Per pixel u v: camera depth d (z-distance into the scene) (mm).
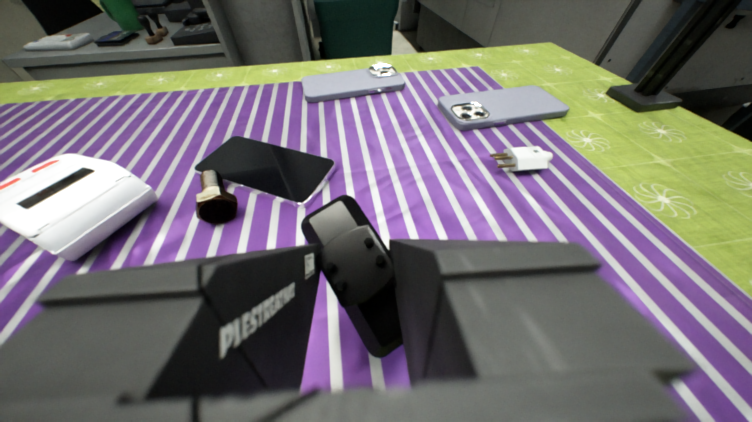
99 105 383
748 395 141
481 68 449
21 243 218
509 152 267
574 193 244
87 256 208
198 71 467
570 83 403
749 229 214
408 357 82
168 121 349
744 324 165
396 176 265
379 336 119
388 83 392
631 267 192
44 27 1093
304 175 256
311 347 160
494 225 221
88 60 750
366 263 114
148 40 771
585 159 277
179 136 323
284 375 68
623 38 925
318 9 1558
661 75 325
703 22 285
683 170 263
